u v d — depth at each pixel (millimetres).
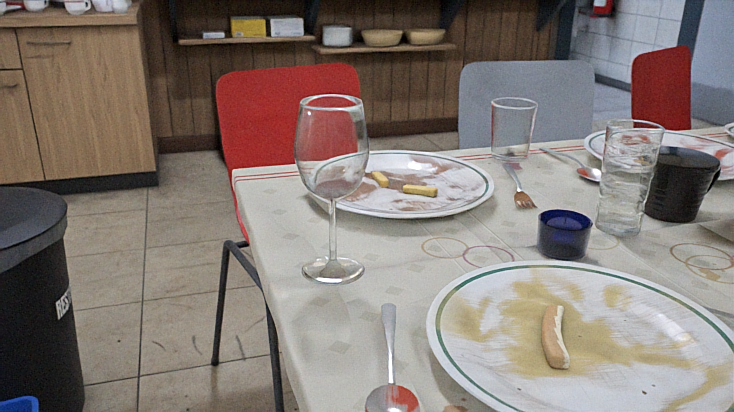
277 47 3415
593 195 909
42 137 2685
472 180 913
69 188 2864
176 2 3182
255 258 753
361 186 908
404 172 967
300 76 1525
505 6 3720
